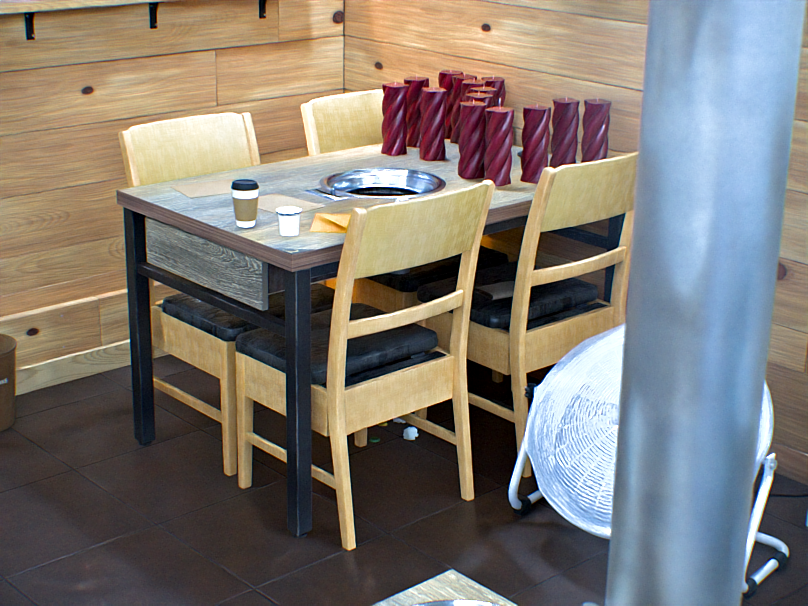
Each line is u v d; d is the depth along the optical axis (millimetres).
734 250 903
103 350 4335
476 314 3724
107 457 3779
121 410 4079
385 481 3672
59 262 4206
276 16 4516
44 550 3296
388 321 3250
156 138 3828
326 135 4207
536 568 3258
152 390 3812
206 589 3142
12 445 3840
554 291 3863
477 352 3759
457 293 3405
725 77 867
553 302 3813
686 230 903
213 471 3709
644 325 943
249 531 3401
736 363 931
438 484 3661
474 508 3536
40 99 4028
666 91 889
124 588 3140
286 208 3282
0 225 4044
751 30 857
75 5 3951
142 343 3750
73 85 4088
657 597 990
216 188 3645
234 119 3980
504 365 3689
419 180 3843
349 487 3298
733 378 934
